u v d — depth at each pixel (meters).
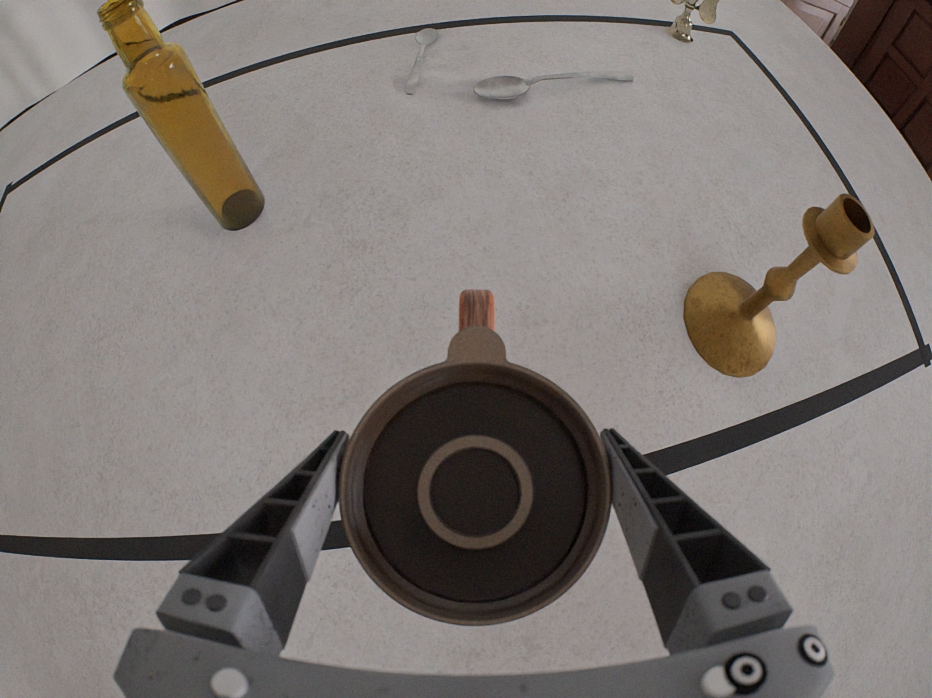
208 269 0.352
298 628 0.259
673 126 0.409
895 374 0.315
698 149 0.398
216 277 0.349
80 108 0.469
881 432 0.296
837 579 0.256
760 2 0.572
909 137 1.329
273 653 0.076
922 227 0.385
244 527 0.096
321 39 0.467
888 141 0.445
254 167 0.390
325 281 0.345
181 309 0.340
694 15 0.512
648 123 0.408
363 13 0.488
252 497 0.290
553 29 0.469
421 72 0.433
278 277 0.347
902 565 0.250
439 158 0.387
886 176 0.412
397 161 0.386
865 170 0.411
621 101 0.419
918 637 0.218
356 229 0.361
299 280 0.346
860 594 0.247
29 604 0.240
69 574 0.258
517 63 0.439
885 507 0.272
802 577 0.260
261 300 0.341
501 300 0.339
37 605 0.242
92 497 0.283
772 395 0.312
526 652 0.255
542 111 0.409
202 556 0.081
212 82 0.449
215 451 0.300
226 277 0.349
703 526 0.094
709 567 0.090
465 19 0.475
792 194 0.384
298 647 0.254
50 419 0.305
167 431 0.305
